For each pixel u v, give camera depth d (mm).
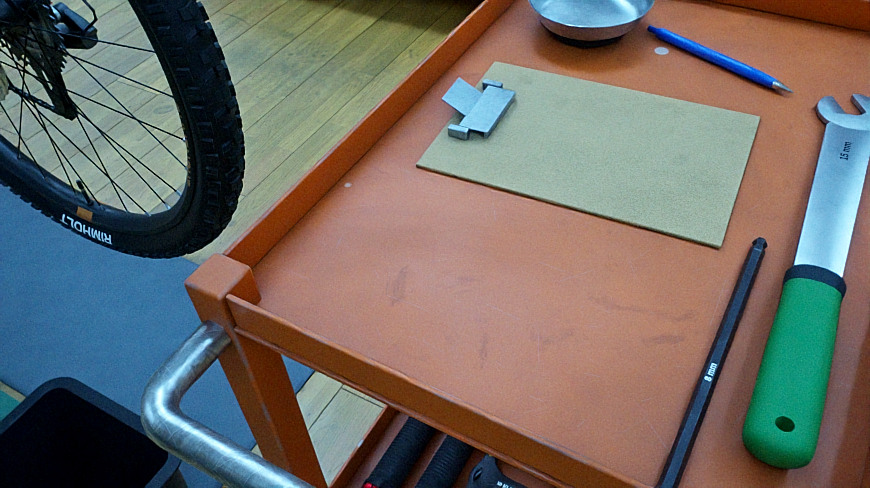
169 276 1640
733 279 457
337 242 499
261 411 519
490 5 672
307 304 462
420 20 2380
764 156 536
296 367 1449
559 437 388
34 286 1641
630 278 462
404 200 524
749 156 537
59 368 1479
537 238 491
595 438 386
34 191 1123
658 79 612
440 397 378
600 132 562
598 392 406
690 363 416
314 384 1425
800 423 357
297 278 477
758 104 580
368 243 496
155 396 419
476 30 663
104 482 1155
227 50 2315
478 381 415
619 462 376
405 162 554
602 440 385
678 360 418
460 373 419
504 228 499
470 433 387
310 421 1368
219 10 2504
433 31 2327
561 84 609
